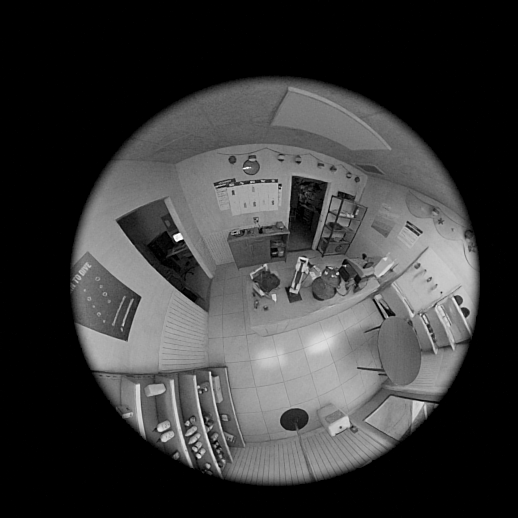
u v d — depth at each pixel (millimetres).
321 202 3285
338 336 1481
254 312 867
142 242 1578
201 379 730
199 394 591
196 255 1684
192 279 2298
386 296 1641
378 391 638
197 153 562
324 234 2596
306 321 1164
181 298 1073
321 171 1214
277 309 887
